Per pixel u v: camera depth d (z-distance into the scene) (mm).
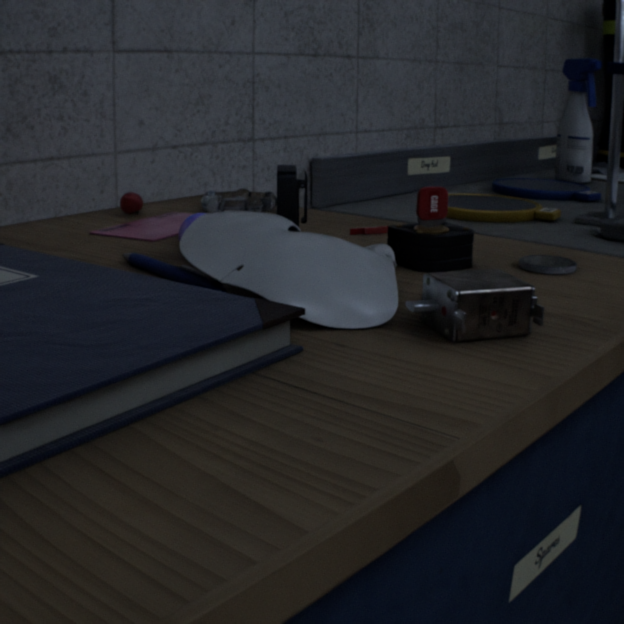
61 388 320
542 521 481
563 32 1717
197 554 251
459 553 397
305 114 1123
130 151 912
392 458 318
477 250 696
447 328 459
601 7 1865
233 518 273
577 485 519
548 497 480
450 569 392
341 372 409
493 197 1193
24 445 307
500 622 463
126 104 893
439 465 318
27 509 273
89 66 845
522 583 476
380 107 1252
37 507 274
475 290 450
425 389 388
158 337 384
